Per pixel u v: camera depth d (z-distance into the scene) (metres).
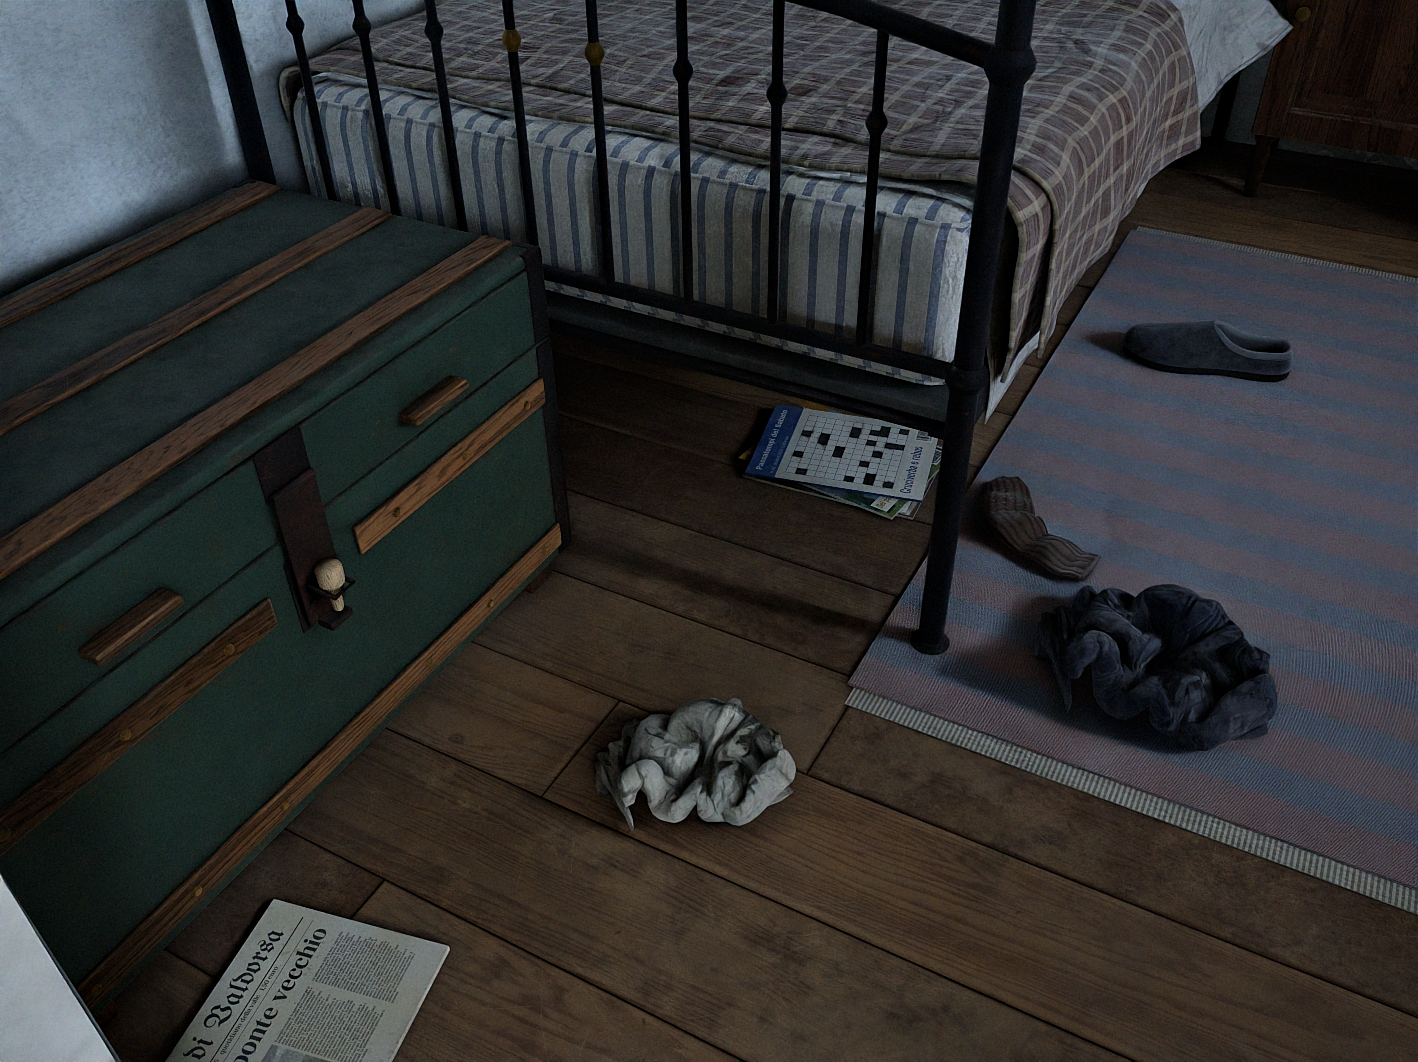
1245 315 2.228
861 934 1.226
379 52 1.667
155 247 1.398
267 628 1.167
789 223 1.350
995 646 1.545
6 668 0.930
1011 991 1.173
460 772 1.398
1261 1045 1.127
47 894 1.030
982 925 1.231
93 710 1.016
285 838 1.327
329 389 1.162
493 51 1.664
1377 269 2.382
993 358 1.401
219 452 1.075
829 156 1.372
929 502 1.796
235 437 1.094
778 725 1.450
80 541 0.977
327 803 1.364
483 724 1.456
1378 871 1.271
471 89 1.569
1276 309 2.245
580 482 1.846
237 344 1.229
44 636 0.952
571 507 1.797
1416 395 2.005
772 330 1.388
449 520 1.397
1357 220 2.563
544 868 1.292
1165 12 1.774
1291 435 1.916
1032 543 1.673
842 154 1.376
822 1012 1.158
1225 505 1.774
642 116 1.483
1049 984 1.178
